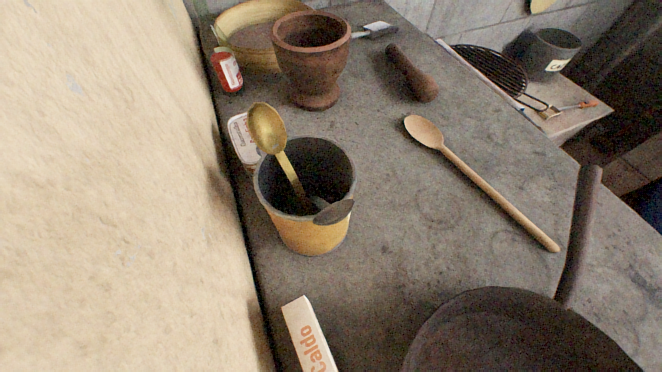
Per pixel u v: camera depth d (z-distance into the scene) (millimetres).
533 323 262
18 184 69
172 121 216
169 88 240
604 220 342
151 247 121
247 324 222
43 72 92
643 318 276
